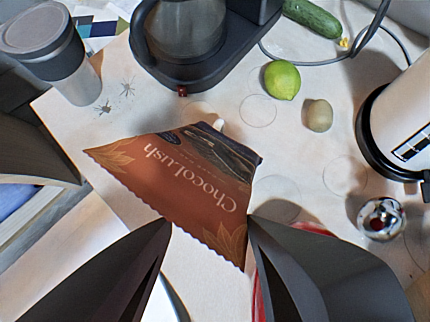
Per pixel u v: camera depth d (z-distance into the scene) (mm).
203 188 101
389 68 501
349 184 329
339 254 56
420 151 292
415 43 562
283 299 67
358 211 280
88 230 291
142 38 297
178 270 227
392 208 247
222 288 223
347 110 423
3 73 781
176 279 223
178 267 228
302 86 447
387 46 544
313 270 50
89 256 277
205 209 91
